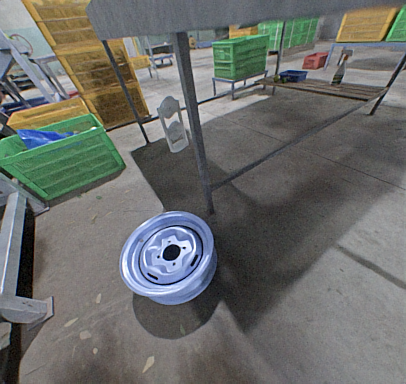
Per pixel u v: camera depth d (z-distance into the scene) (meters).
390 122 1.327
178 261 0.617
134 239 0.648
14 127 1.279
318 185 0.941
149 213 0.928
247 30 4.023
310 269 0.644
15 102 2.385
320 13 0.150
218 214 0.874
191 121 0.494
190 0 0.267
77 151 1.025
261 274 0.650
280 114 1.645
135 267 0.601
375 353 0.475
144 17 0.418
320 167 1.044
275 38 3.614
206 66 3.876
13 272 0.601
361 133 1.261
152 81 3.349
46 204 1.053
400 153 1.057
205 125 1.649
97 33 0.967
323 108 1.637
